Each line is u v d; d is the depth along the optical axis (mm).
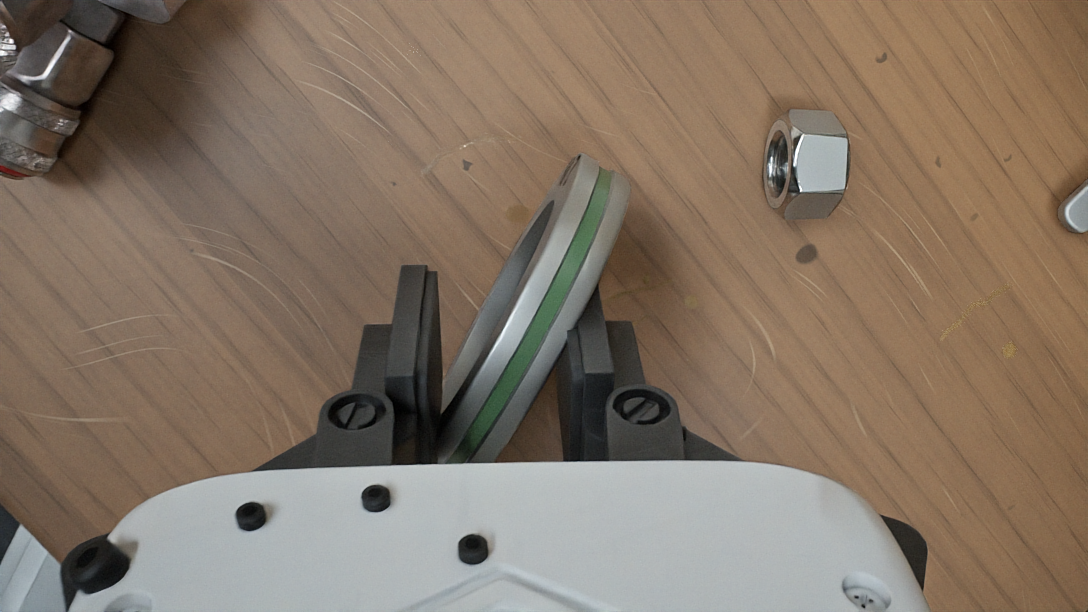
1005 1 249
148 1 207
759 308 255
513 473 120
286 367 248
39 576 862
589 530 112
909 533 143
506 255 248
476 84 242
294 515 114
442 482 119
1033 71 252
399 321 171
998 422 264
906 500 265
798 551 111
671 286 252
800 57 247
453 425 177
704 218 251
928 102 251
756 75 247
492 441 177
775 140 242
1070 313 261
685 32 244
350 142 241
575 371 162
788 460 261
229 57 236
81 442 246
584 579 105
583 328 170
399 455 156
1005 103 252
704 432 258
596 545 110
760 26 245
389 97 241
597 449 158
